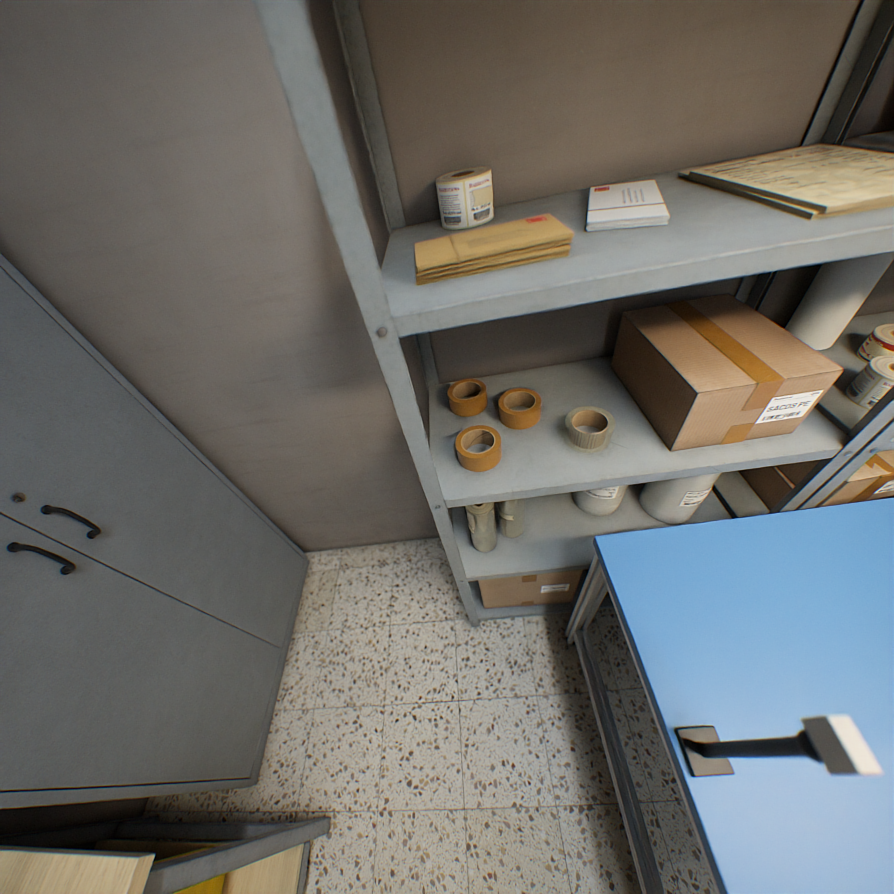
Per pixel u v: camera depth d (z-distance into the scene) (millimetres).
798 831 443
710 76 576
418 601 1559
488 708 1245
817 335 824
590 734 1144
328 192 334
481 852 1007
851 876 409
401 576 1656
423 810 1092
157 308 849
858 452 666
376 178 645
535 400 837
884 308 900
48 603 704
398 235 690
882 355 756
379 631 1500
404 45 544
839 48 549
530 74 572
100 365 877
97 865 510
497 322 908
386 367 486
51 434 752
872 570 631
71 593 748
